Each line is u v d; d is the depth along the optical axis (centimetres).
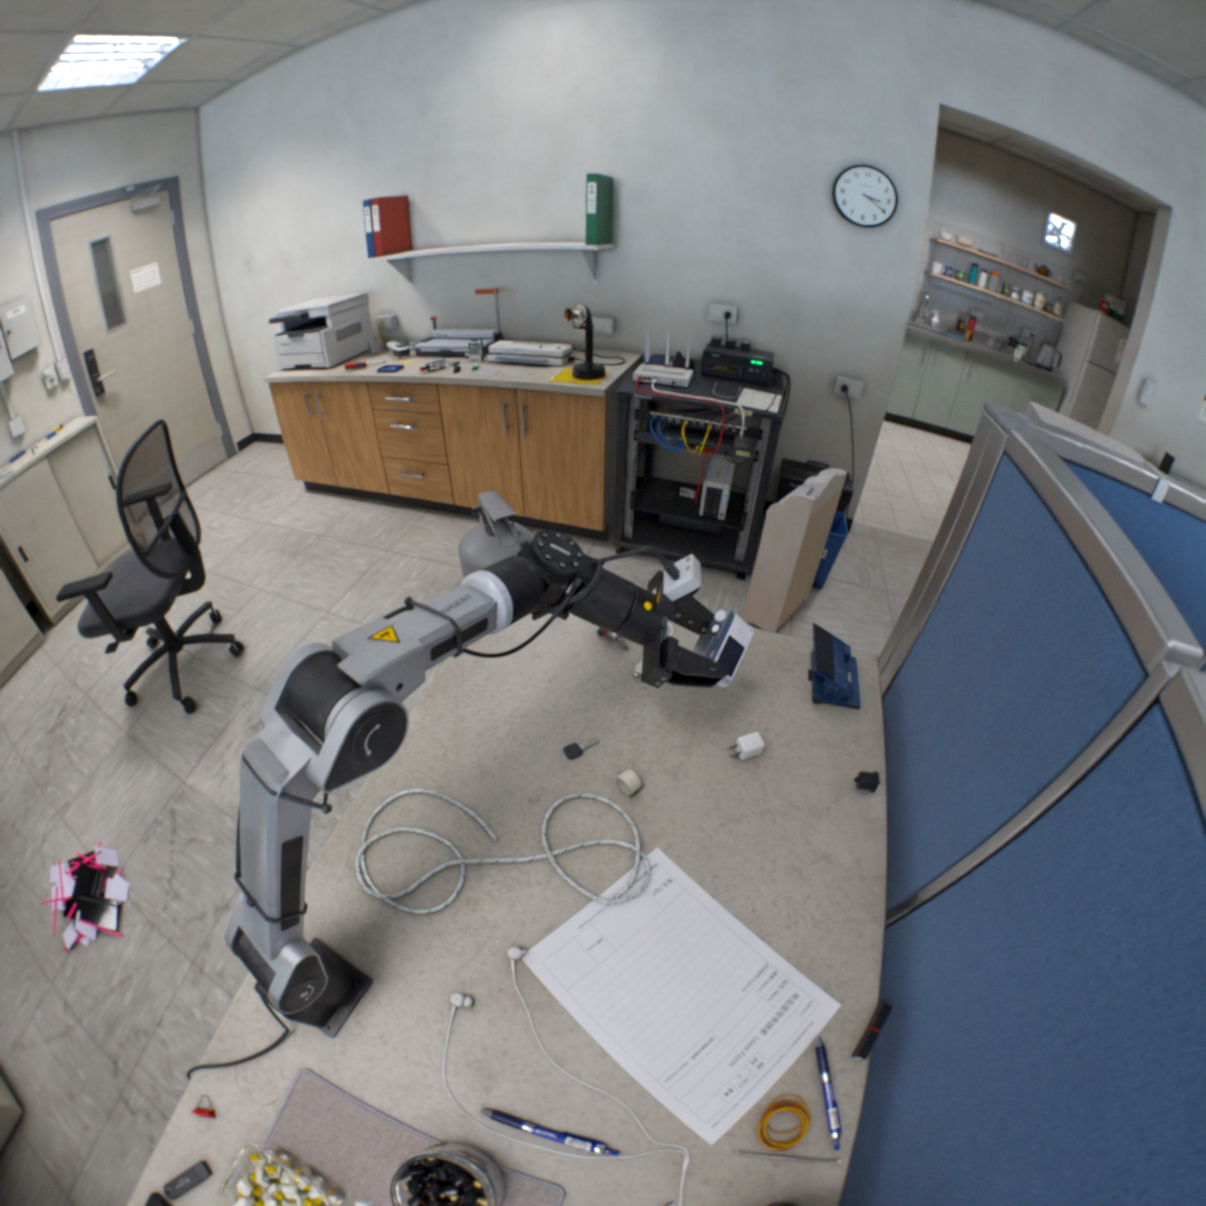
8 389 137.7
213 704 155.1
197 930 94.5
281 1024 35.8
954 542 64.2
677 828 60.5
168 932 91.2
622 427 189.1
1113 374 264.1
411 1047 38.2
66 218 129.9
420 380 201.0
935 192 287.3
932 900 44.7
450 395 204.4
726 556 217.1
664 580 52.1
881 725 72.0
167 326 231.6
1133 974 14.6
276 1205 18.7
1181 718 18.7
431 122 172.6
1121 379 152.0
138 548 115.2
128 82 97.0
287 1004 30.6
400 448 229.8
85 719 139.5
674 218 182.7
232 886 107.3
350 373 210.9
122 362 208.5
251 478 290.2
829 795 63.4
